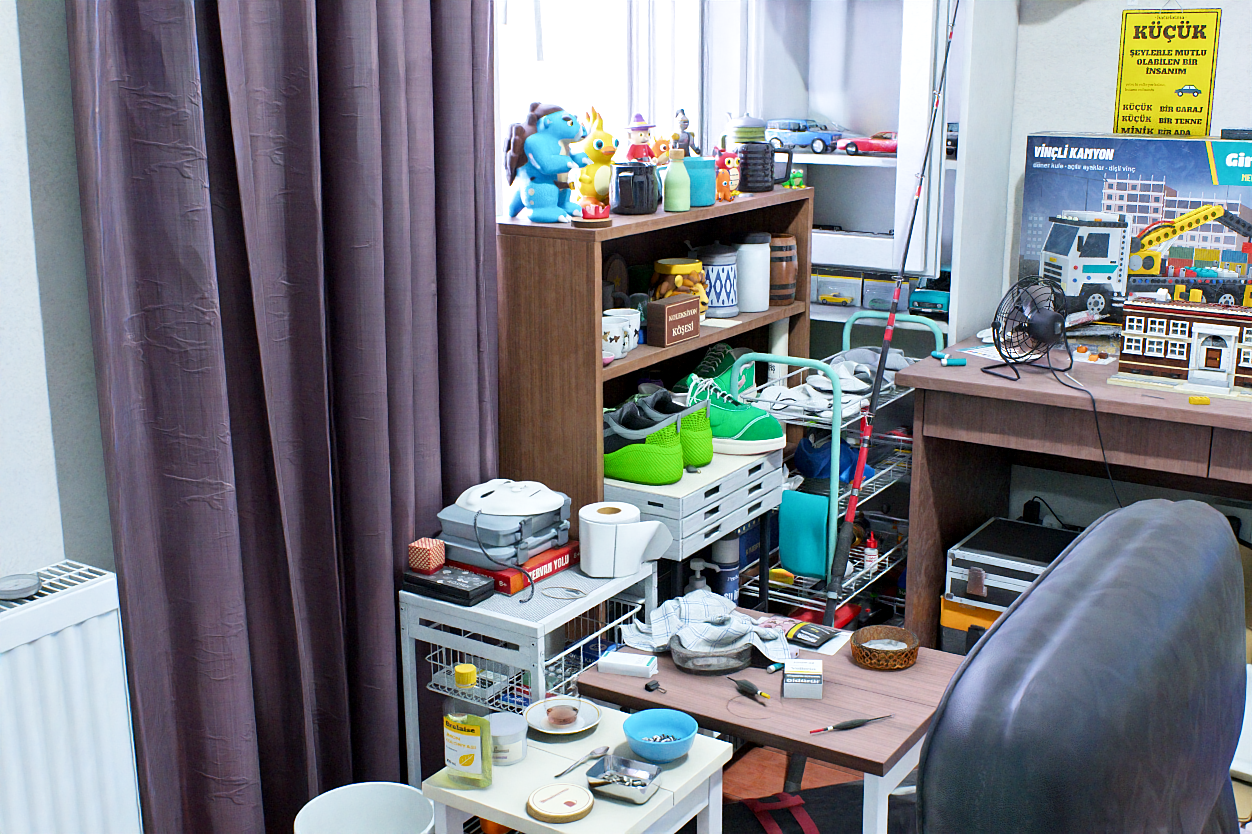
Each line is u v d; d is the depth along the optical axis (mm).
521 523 2262
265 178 2067
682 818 1968
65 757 1786
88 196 1793
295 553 2233
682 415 2555
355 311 2167
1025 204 3124
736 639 2277
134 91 1861
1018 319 2748
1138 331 2700
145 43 1842
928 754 710
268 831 2271
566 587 2294
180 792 2109
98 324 1832
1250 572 2891
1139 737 727
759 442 2647
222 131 1975
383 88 2133
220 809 2097
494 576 2268
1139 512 962
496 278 2489
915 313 3199
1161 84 3039
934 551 3013
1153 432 2608
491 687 2303
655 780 1893
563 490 2521
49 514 1878
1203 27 2970
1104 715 707
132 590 1932
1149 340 2748
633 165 2614
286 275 2117
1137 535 916
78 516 1916
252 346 2060
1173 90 3028
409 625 2292
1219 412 2505
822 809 2427
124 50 1850
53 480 1876
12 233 1778
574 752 2018
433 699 2439
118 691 1844
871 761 1950
